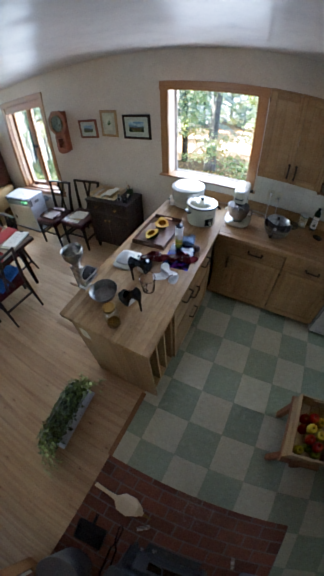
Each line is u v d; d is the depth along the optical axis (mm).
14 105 2531
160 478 1486
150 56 1626
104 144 2547
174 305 1509
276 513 1237
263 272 2165
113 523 1224
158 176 2589
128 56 1678
